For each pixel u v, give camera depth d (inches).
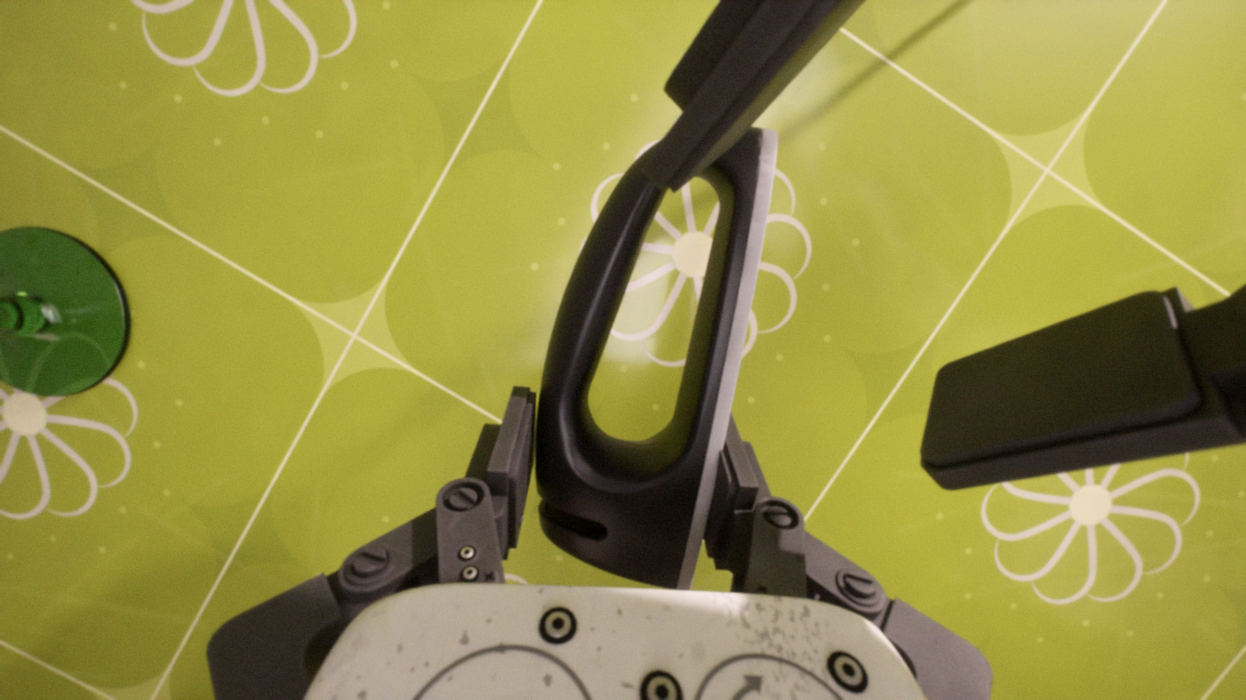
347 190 8.21
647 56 7.98
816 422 8.73
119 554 8.96
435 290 8.42
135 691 9.29
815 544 4.68
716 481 5.37
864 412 8.71
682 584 5.77
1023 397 3.29
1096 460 2.82
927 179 8.23
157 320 8.46
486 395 8.64
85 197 8.21
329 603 3.74
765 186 5.12
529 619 3.20
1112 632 9.24
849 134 8.14
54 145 8.11
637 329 8.51
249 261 8.35
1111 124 8.14
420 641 3.00
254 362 8.55
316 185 8.20
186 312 8.44
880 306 8.48
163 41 7.92
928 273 8.42
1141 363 2.82
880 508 8.92
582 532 5.82
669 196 8.25
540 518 6.12
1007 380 3.52
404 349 8.54
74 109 8.04
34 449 8.72
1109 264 8.42
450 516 4.22
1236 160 8.22
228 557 8.98
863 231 8.33
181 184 8.19
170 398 8.62
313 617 3.63
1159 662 9.32
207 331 8.48
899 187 8.25
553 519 5.99
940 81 8.05
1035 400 3.19
